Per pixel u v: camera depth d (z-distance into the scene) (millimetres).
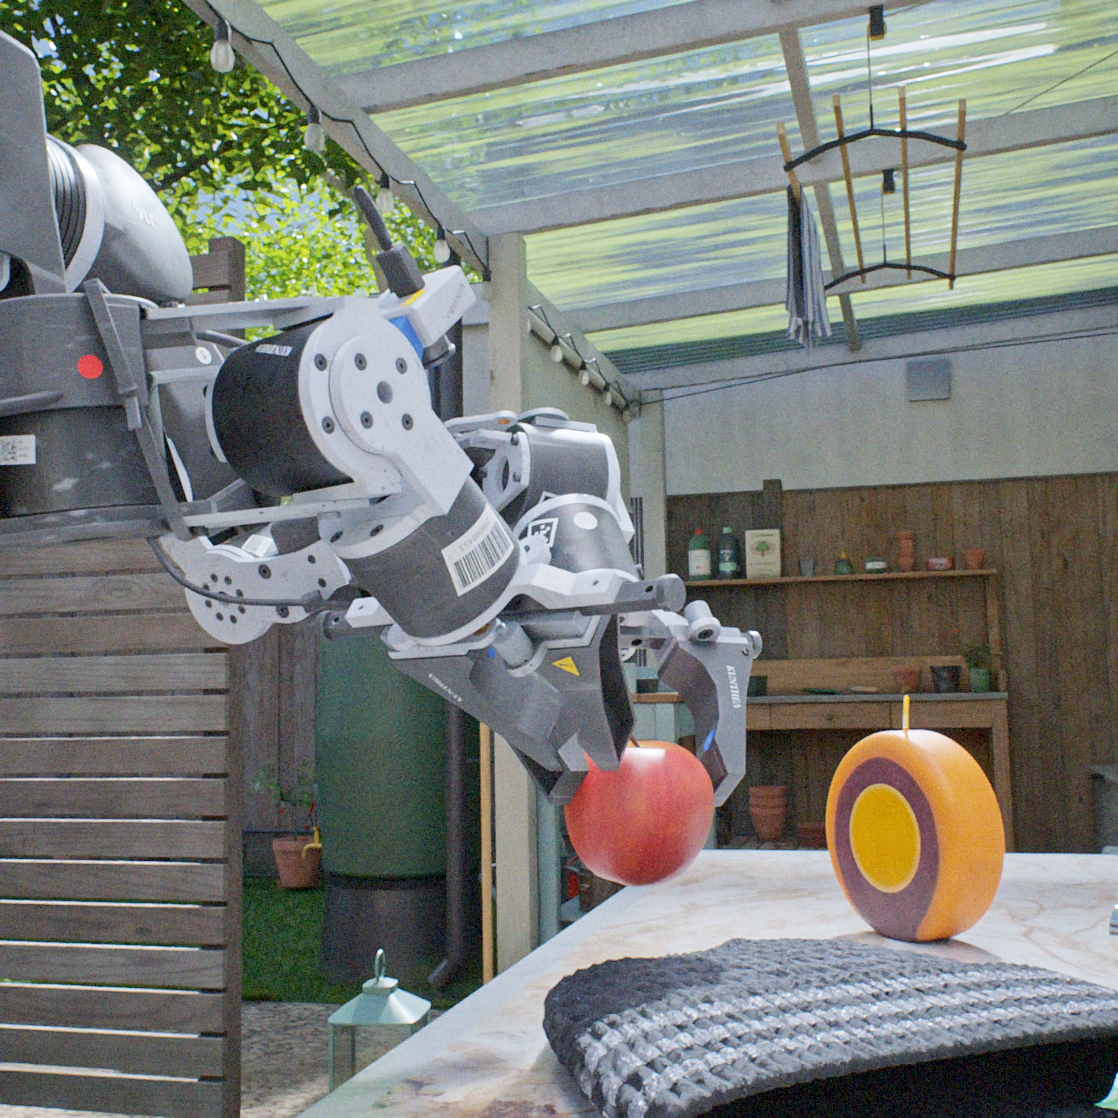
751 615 6118
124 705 2693
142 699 2684
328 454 431
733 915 863
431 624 489
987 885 735
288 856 6165
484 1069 522
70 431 421
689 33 2966
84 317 420
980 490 5911
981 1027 436
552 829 3947
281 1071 3244
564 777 564
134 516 430
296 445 435
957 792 735
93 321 422
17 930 2708
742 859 1141
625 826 561
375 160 3179
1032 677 5772
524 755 587
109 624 2721
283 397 431
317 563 753
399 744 4205
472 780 4340
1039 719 5753
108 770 2689
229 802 2635
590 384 5418
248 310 446
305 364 426
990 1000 464
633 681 3916
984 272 4819
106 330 419
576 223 4020
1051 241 4746
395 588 478
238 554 785
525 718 559
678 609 467
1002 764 5290
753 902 913
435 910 4215
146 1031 3659
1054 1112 440
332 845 4287
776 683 6009
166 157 7907
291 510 446
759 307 5036
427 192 3563
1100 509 5766
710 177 3908
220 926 2590
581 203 4006
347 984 4172
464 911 3941
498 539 490
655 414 6181
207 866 2610
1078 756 5692
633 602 473
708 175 3910
